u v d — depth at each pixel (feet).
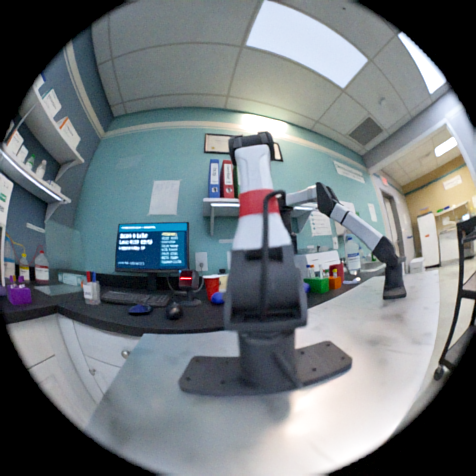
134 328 0.897
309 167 4.750
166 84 2.865
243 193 0.641
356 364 0.291
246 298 0.444
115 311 1.112
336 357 0.361
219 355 0.561
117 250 2.257
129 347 0.882
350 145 5.958
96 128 2.532
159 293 2.244
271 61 2.456
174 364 0.446
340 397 0.175
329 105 3.859
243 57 2.347
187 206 3.387
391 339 0.303
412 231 8.168
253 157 0.747
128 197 3.032
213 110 4.327
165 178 3.385
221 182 3.163
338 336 0.546
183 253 2.604
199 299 2.048
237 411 0.214
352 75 2.132
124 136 3.282
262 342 0.352
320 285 1.765
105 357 0.730
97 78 1.244
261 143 0.832
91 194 2.706
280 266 0.466
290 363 0.341
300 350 0.491
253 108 4.471
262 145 0.791
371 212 5.473
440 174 3.862
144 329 0.924
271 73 2.920
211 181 2.777
